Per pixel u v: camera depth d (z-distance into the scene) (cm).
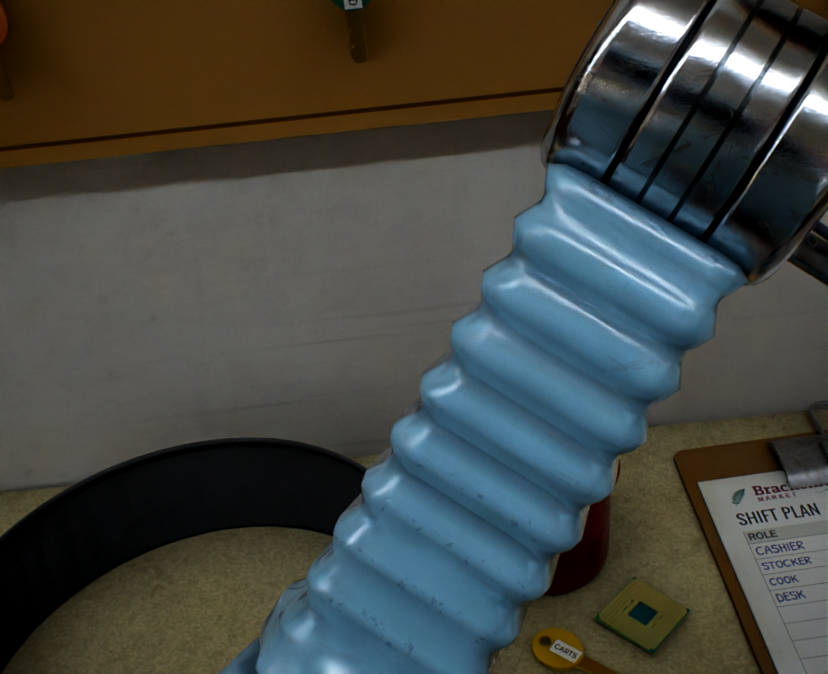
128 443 81.7
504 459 30.0
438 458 30.2
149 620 72.5
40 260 72.1
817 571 70.2
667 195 28.3
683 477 77.5
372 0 60.9
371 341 77.2
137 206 70.1
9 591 70.3
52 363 77.0
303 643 31.9
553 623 69.5
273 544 76.6
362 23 59.5
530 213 29.2
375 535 31.2
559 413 29.4
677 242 28.6
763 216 27.4
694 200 28.0
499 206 71.3
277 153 68.3
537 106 65.1
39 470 82.8
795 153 26.7
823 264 34.9
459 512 30.6
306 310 75.4
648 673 66.2
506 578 30.3
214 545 77.0
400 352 77.9
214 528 77.9
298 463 73.7
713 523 74.1
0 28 58.7
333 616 31.7
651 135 27.6
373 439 82.6
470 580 30.8
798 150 26.7
